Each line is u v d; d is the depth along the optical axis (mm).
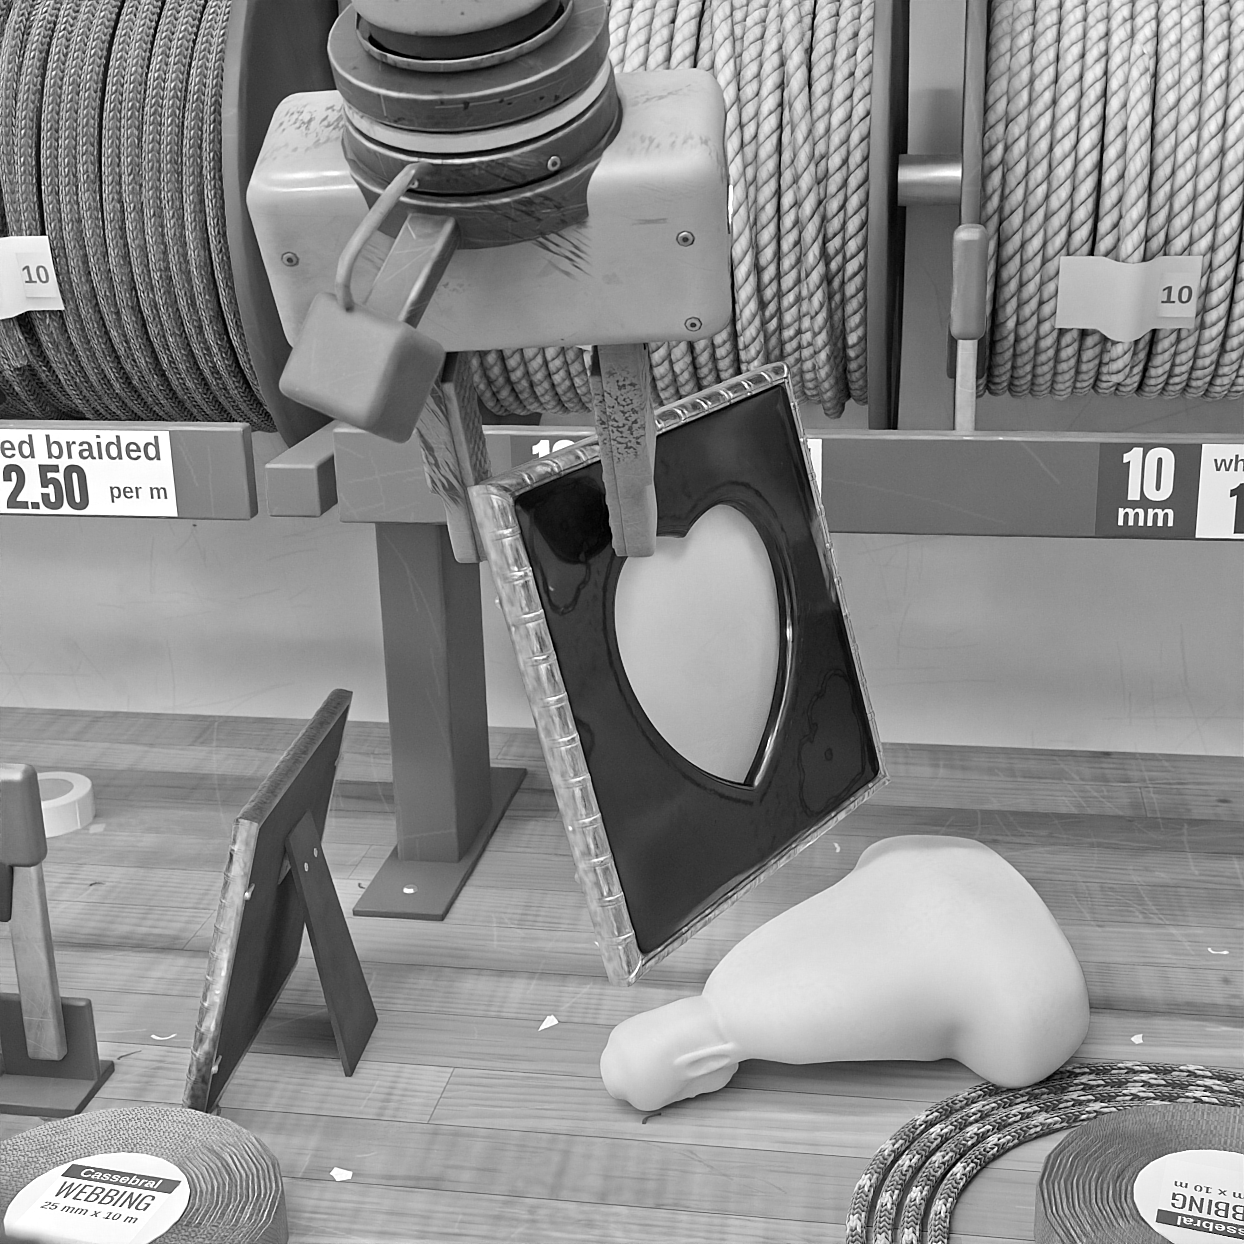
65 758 1194
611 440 485
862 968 770
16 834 761
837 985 767
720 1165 750
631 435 483
